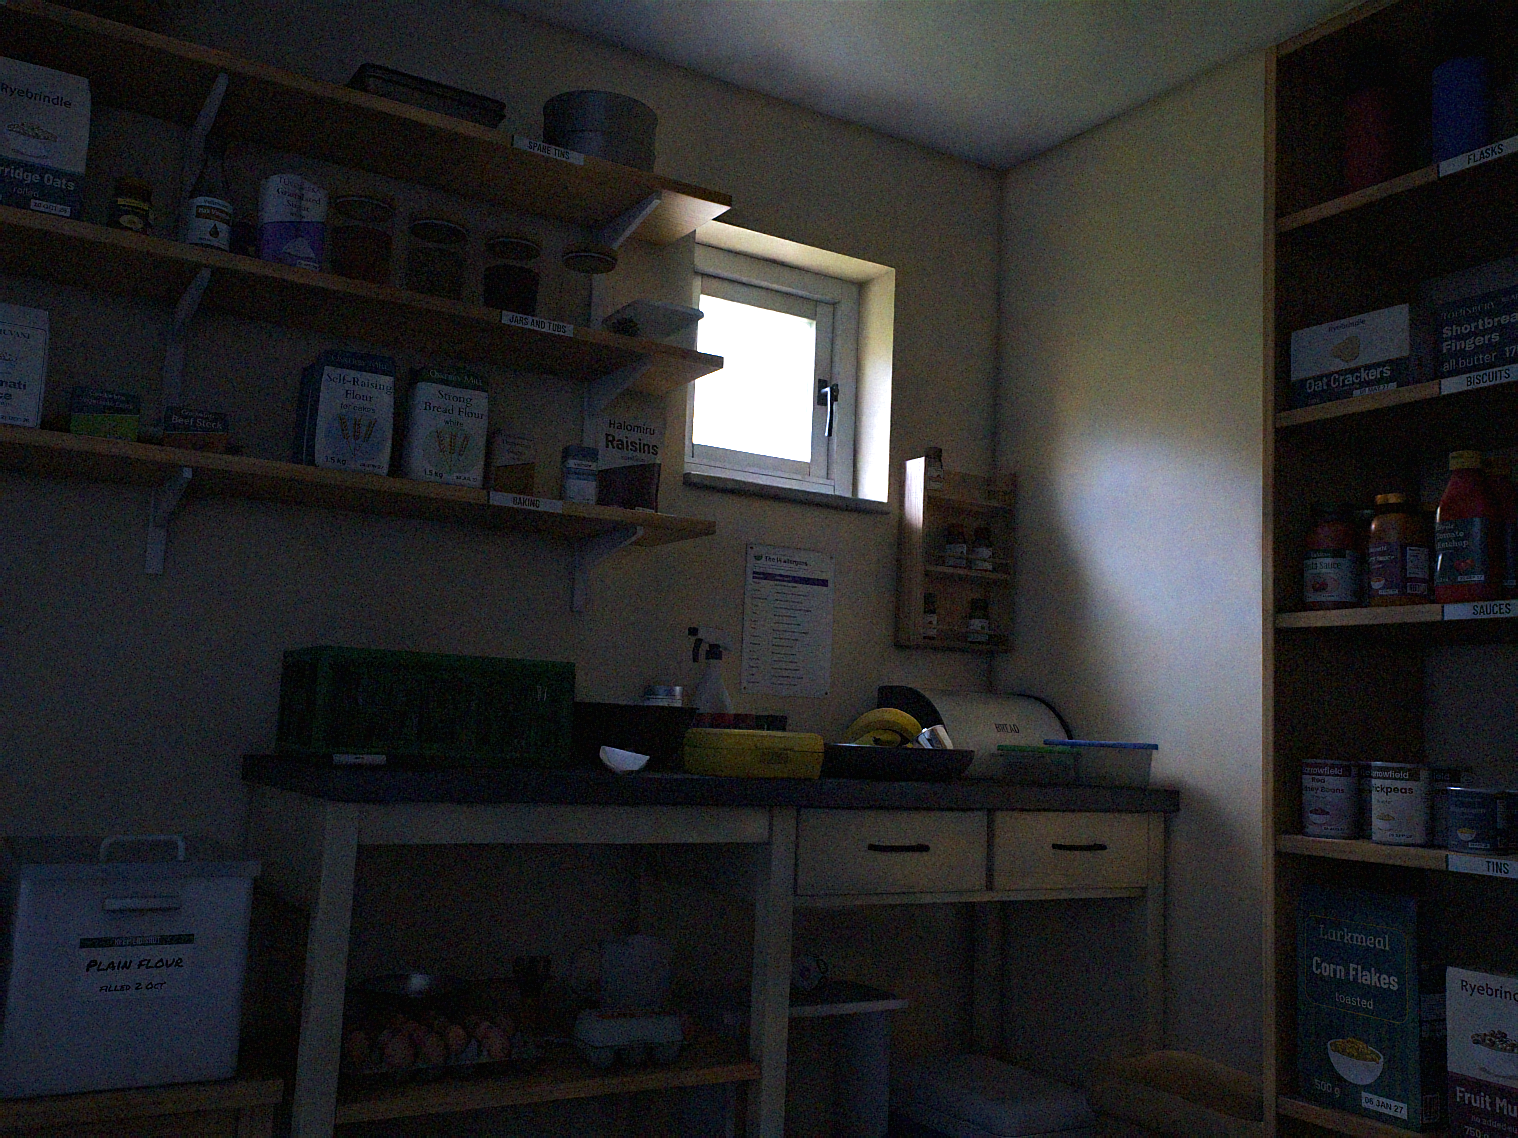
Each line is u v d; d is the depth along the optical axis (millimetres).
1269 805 2003
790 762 2213
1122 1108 2193
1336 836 1944
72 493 2152
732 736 2167
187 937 1762
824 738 2847
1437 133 1968
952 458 3086
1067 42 2631
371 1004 2189
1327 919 1933
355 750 2022
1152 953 2569
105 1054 1705
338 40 2428
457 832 1907
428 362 2467
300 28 2395
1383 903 1864
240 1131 1789
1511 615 1731
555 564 2564
